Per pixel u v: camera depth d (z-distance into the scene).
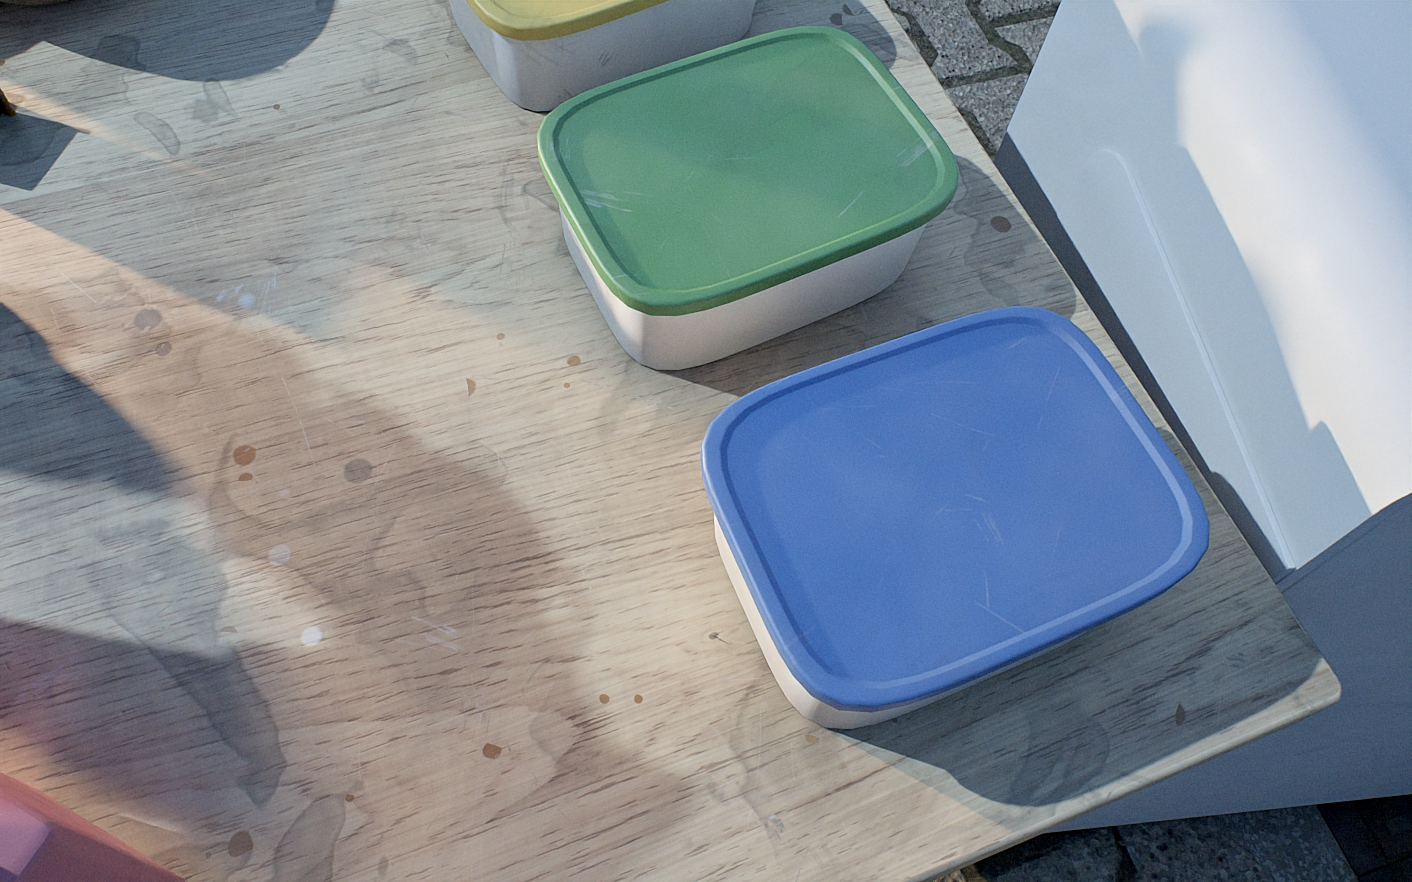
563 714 0.454
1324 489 0.479
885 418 0.457
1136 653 0.478
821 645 0.404
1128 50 0.623
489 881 0.419
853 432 0.452
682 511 0.505
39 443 0.508
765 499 0.435
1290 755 0.906
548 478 0.510
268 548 0.486
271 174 0.599
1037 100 0.744
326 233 0.580
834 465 0.444
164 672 0.455
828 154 0.534
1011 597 0.417
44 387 0.524
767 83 0.558
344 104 0.629
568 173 0.519
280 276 0.564
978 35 1.821
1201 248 0.562
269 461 0.508
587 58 0.607
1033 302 0.577
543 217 0.592
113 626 0.465
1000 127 1.708
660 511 0.504
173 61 0.641
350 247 0.576
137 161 0.600
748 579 0.417
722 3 0.630
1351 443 0.461
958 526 0.432
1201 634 0.484
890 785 0.445
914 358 0.473
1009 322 0.485
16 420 0.514
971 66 1.781
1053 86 0.719
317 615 0.471
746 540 0.423
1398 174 0.489
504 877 0.420
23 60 0.636
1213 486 0.556
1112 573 0.424
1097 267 0.665
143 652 0.459
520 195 0.600
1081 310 0.576
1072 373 0.473
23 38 0.645
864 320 0.566
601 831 0.431
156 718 0.446
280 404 0.525
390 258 0.573
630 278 0.487
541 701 0.456
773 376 0.546
